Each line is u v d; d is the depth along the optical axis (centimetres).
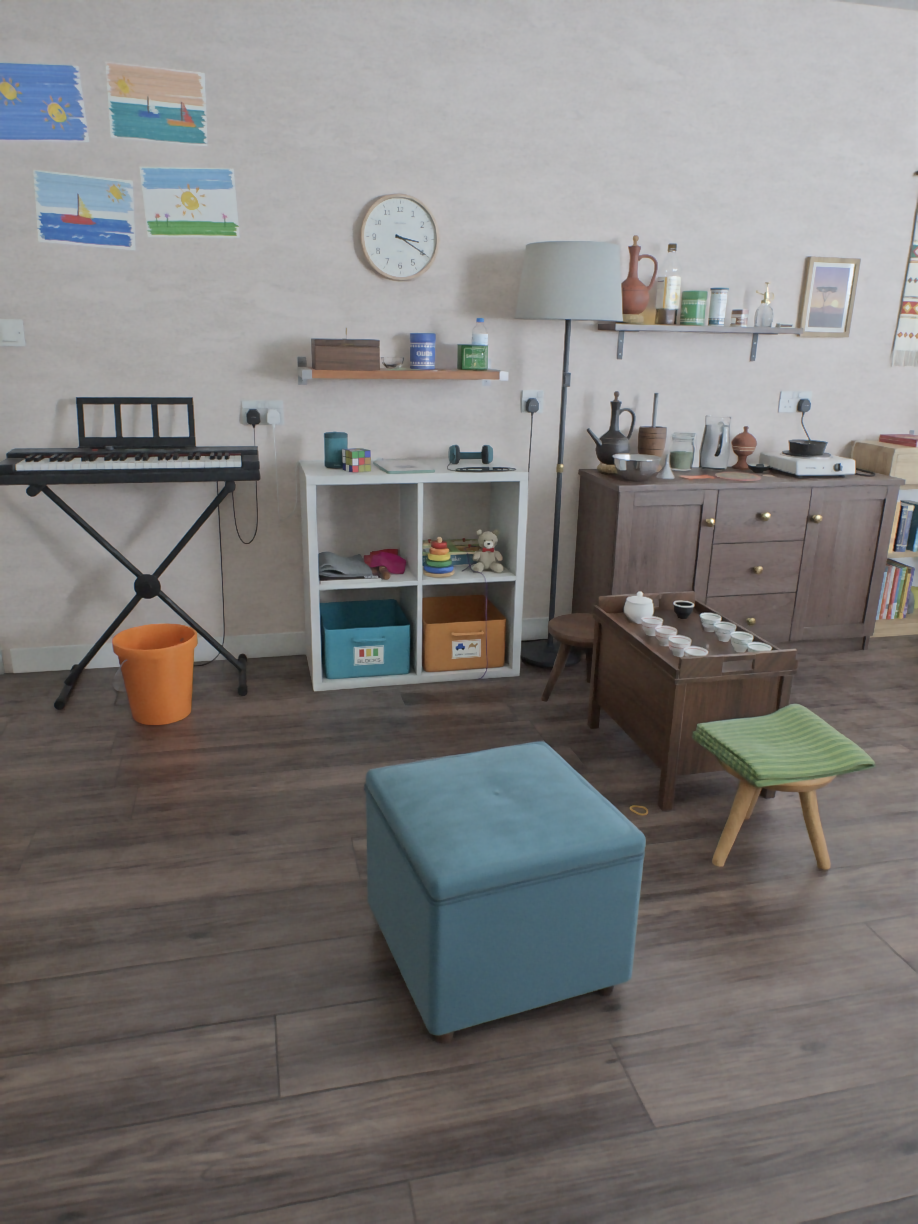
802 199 334.3
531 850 151.2
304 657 340.4
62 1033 157.7
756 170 326.7
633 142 313.1
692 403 349.8
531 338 326.5
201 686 311.0
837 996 170.3
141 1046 155.2
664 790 233.4
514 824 156.6
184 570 323.1
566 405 315.2
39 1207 126.6
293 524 327.3
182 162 282.2
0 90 264.8
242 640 335.3
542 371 331.4
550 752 186.8
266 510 323.3
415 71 289.7
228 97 279.5
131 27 267.8
